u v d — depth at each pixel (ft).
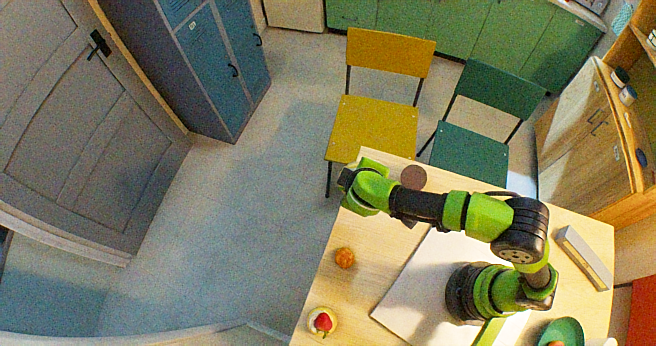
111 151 3.633
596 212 2.798
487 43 5.698
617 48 2.786
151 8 2.652
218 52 4.174
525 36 5.014
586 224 2.251
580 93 3.668
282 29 7.713
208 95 4.336
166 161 5.040
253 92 5.784
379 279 2.196
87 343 1.002
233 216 5.004
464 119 5.906
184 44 3.362
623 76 2.699
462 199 0.882
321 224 4.893
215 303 4.232
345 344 1.948
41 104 2.163
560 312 1.860
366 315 2.057
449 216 0.897
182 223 4.946
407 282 2.131
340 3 6.301
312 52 7.103
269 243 4.749
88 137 3.109
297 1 6.519
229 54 4.488
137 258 4.585
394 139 3.934
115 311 4.023
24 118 1.919
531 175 5.165
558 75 5.365
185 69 3.702
